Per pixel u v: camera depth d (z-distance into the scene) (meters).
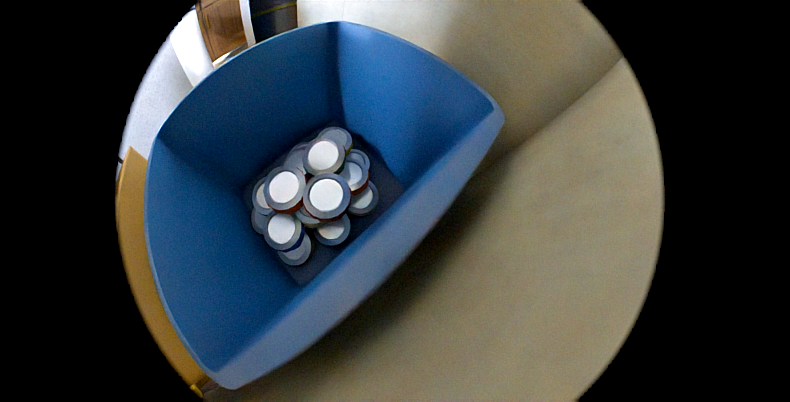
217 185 0.175
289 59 0.152
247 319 0.083
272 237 0.203
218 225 0.133
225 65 0.073
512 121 0.146
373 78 0.199
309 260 0.265
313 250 0.262
